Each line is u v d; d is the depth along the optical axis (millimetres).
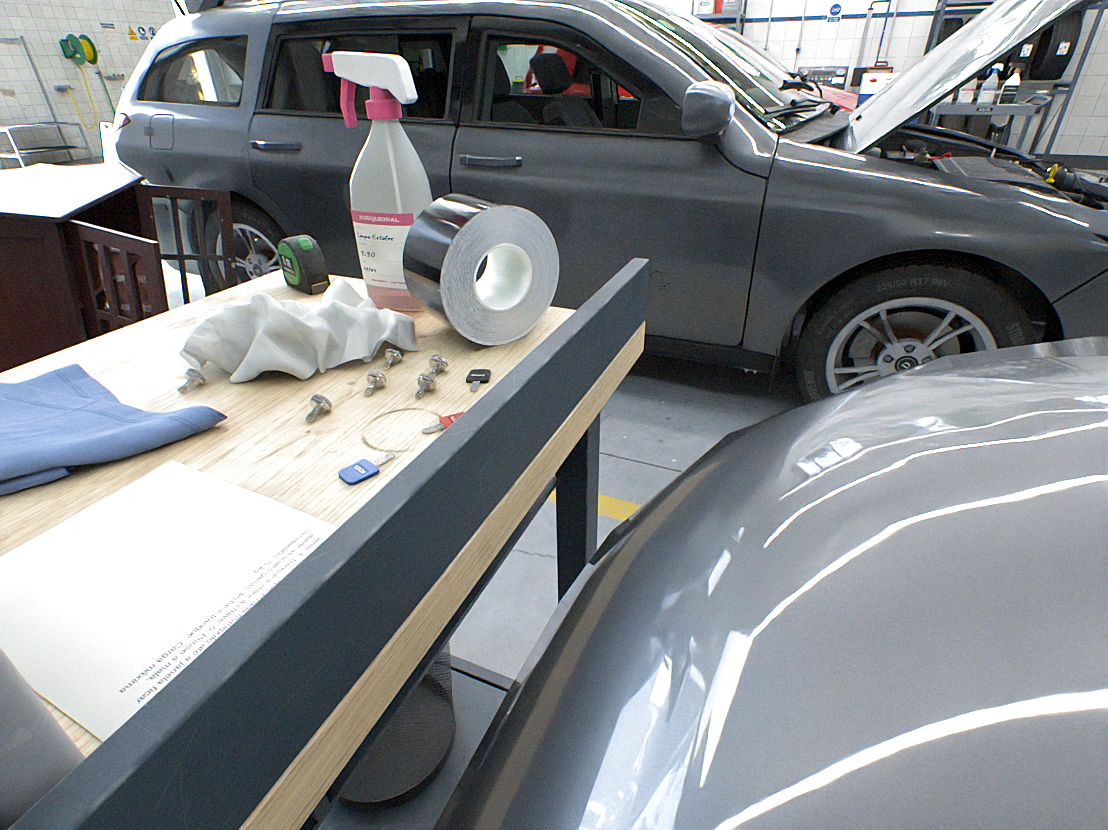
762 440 312
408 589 304
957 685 146
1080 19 5799
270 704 227
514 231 564
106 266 1860
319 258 743
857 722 145
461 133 2093
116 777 175
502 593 1472
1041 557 172
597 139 1921
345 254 2517
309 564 249
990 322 1670
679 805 146
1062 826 116
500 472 381
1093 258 1505
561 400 460
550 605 1437
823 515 217
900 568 184
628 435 2085
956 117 6489
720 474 299
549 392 433
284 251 740
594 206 1955
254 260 2805
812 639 170
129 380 552
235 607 317
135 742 184
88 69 8715
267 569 340
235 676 208
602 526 1678
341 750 276
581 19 1923
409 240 581
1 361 1955
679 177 1828
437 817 845
